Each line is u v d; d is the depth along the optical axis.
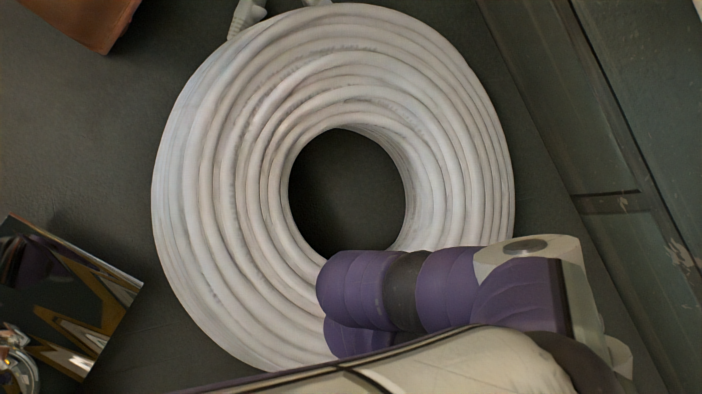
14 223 0.325
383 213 0.431
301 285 0.349
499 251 0.111
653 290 0.464
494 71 0.465
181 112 0.349
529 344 0.071
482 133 0.392
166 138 0.357
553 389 0.068
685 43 0.368
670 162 0.408
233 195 0.341
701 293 0.435
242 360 0.381
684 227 0.421
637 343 0.488
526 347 0.071
